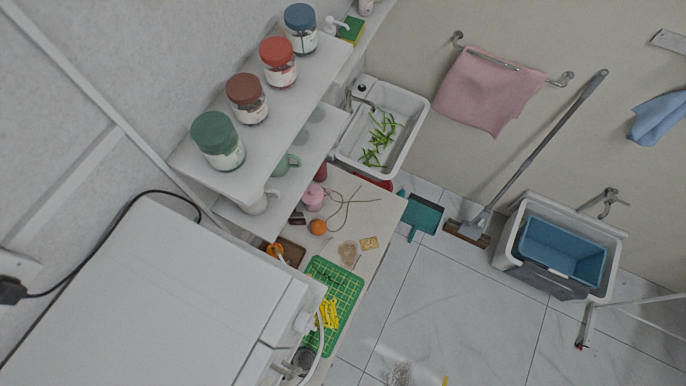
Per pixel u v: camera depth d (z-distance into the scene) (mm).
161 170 736
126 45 543
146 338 574
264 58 721
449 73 1457
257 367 560
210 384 549
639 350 2034
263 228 970
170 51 626
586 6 1099
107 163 607
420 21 1421
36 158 493
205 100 772
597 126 1440
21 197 498
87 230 631
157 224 649
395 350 2023
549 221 2070
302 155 1059
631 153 1471
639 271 2153
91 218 627
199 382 550
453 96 1553
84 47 487
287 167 1012
